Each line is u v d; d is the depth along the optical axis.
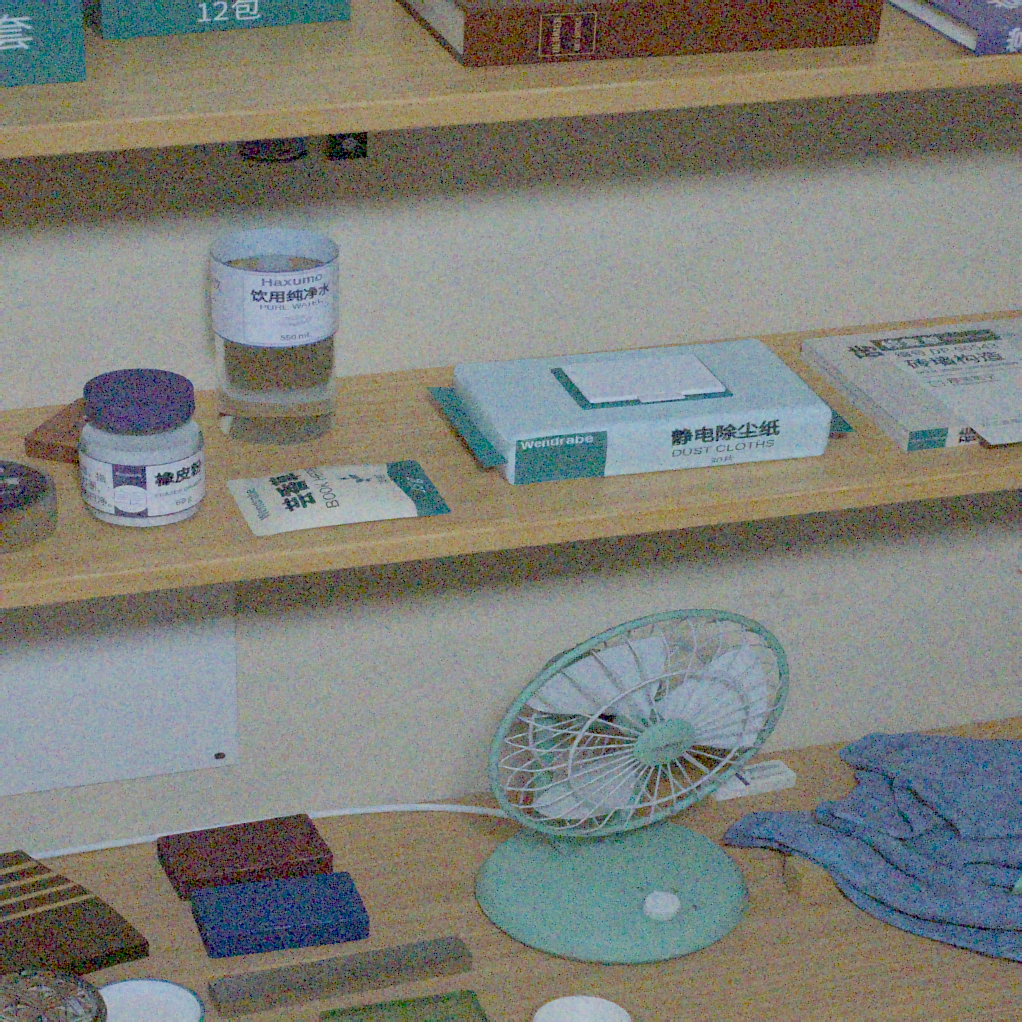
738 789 1.848
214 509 1.449
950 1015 1.648
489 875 1.729
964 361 1.613
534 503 1.466
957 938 1.695
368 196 1.539
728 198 1.612
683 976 1.675
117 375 1.413
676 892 1.709
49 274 1.511
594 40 1.314
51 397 1.561
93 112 1.236
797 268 1.659
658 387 1.505
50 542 1.411
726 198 1.611
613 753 1.609
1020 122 1.639
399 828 1.810
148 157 1.484
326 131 1.262
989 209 1.673
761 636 1.637
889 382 1.585
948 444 1.541
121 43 1.326
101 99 1.252
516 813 1.628
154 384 1.405
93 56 1.307
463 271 1.589
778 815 1.769
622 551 1.760
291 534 1.427
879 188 1.639
